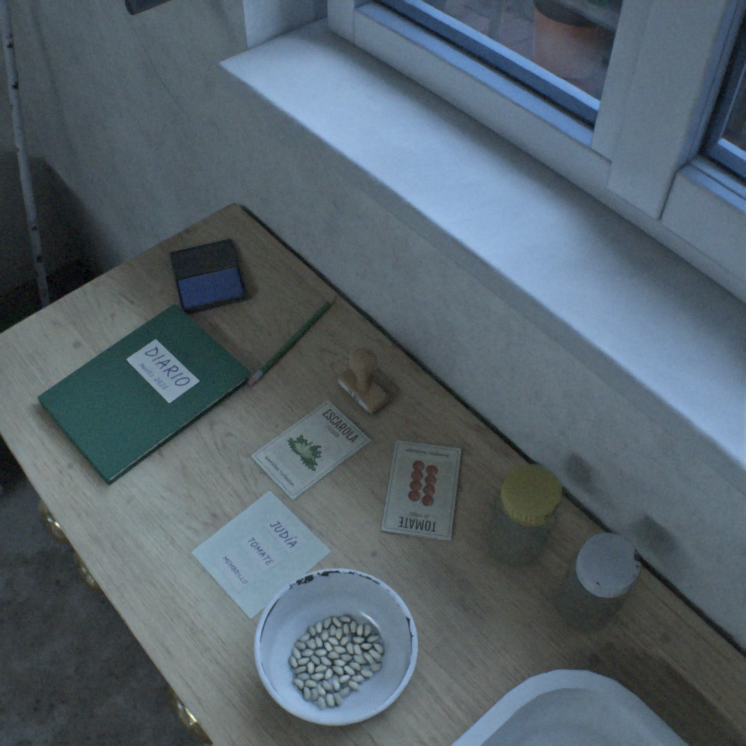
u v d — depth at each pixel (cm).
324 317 105.0
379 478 90.6
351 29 93.0
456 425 95.0
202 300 105.0
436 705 75.1
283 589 75.6
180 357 98.3
